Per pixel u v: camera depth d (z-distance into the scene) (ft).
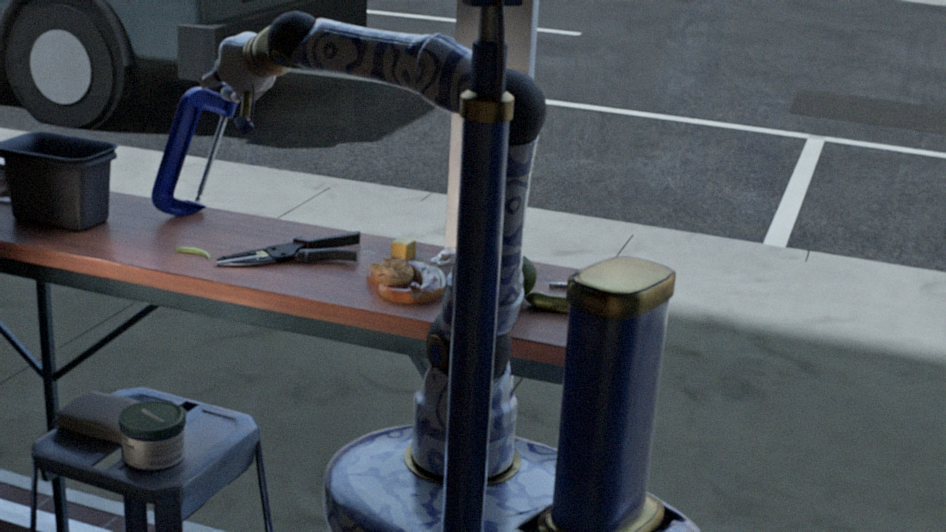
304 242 7.234
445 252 7.222
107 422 7.149
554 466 5.690
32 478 7.056
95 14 22.541
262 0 23.767
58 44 22.919
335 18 26.212
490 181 4.525
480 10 4.378
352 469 5.585
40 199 7.403
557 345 6.175
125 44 22.429
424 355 6.614
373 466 5.612
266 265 7.013
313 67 5.322
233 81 5.741
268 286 6.717
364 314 6.488
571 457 5.018
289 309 6.636
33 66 23.262
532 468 5.656
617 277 4.870
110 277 6.981
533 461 5.718
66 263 7.060
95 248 7.133
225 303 6.946
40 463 6.935
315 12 25.286
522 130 4.838
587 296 4.764
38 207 7.429
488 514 5.273
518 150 4.896
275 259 7.016
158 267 6.900
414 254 7.257
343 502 5.373
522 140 4.880
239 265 6.970
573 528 5.100
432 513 5.260
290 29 5.314
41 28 22.982
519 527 5.204
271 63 5.440
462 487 4.943
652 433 5.166
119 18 22.416
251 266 6.987
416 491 5.422
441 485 5.473
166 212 7.631
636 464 5.103
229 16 22.670
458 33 7.138
